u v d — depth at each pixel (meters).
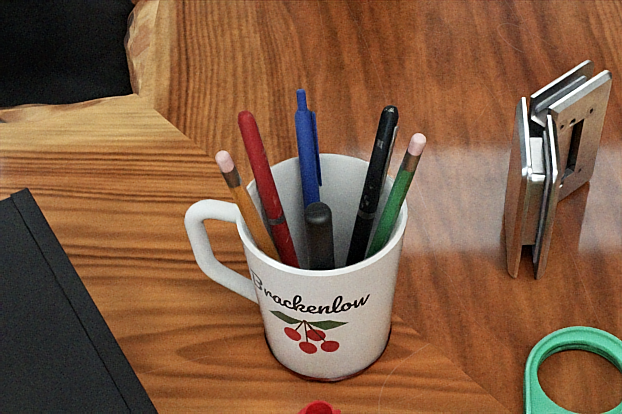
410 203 0.670
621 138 0.705
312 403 0.529
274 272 0.506
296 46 0.790
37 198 0.685
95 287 0.630
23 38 1.332
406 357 0.585
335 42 0.792
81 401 0.520
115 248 0.652
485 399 0.564
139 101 0.751
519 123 0.588
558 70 0.758
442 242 0.645
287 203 0.568
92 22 1.347
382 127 0.517
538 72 0.757
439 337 0.594
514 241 0.598
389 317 0.566
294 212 0.574
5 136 0.730
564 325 0.597
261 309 0.558
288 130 0.723
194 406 0.568
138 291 0.627
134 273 0.637
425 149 0.705
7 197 0.687
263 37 0.799
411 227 0.655
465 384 0.571
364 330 0.546
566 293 0.613
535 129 0.612
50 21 1.353
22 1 1.390
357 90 0.751
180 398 0.572
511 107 0.731
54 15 1.363
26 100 1.242
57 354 0.541
